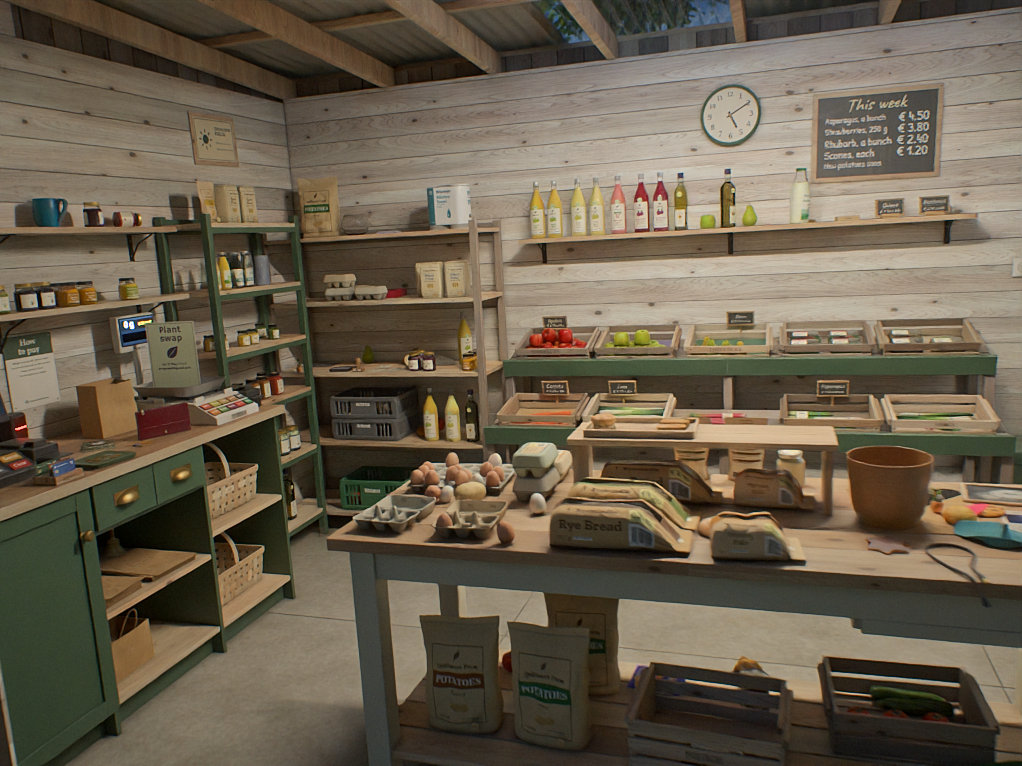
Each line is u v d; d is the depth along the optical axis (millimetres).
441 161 4462
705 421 2417
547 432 3787
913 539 1911
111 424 3146
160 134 3752
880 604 1788
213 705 2898
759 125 3946
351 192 4658
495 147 4357
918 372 3587
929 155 3745
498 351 4561
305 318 4366
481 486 2345
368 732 2257
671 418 2334
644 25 7447
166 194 3787
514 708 2422
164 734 2740
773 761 1963
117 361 3506
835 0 3843
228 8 3168
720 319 4164
